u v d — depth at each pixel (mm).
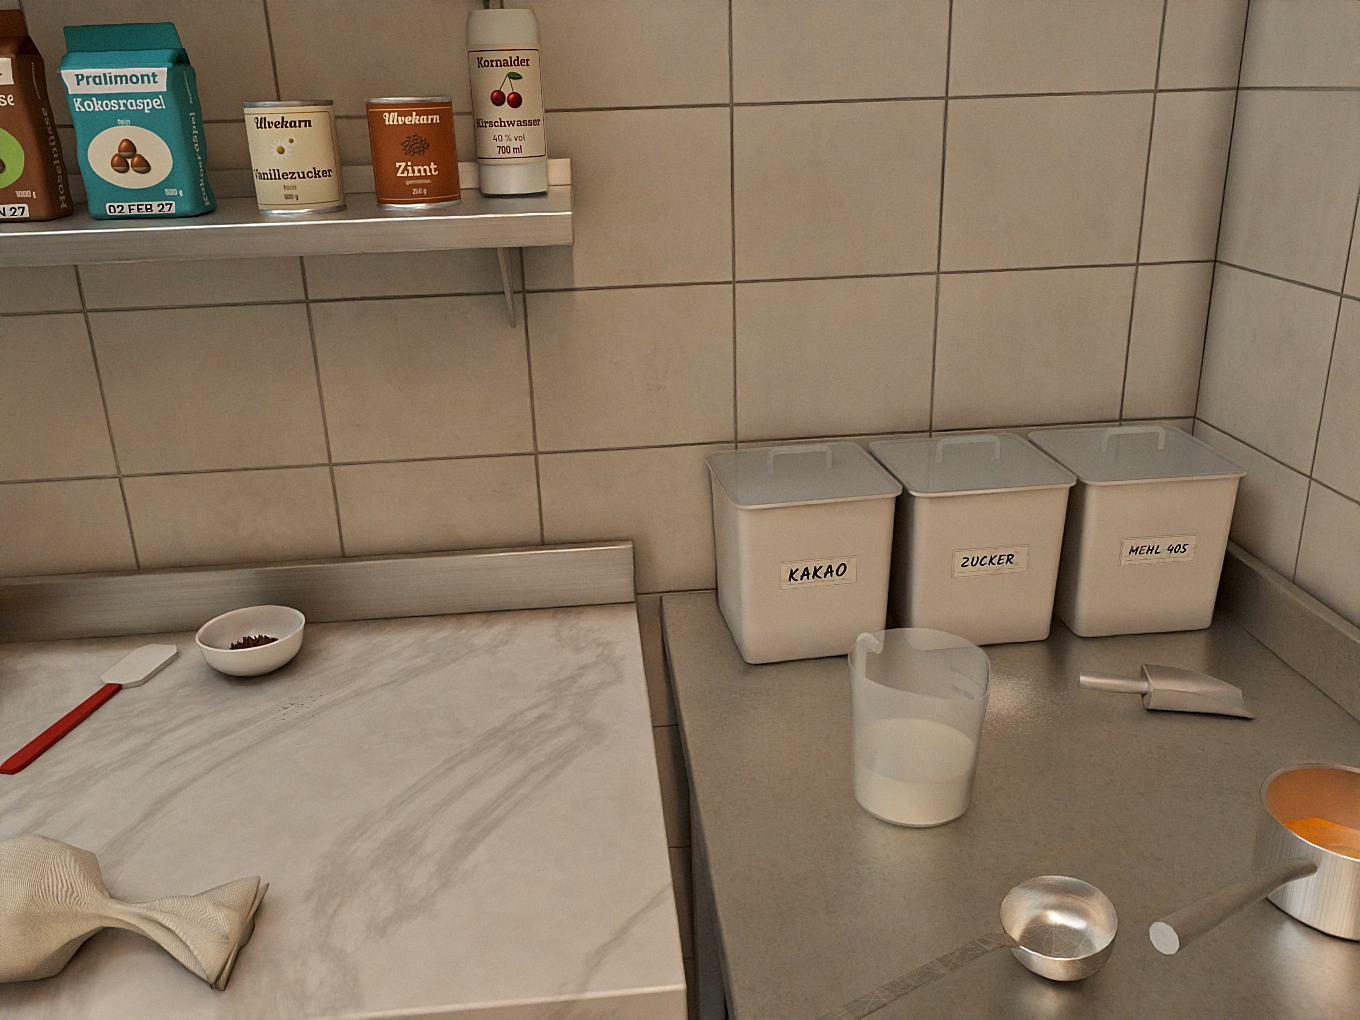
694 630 1406
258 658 1289
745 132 1322
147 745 1192
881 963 869
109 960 896
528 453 1432
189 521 1420
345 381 1378
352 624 1449
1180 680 1220
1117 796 1060
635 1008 855
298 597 1440
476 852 1009
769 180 1343
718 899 942
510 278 1321
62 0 1213
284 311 1343
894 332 1420
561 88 1287
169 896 900
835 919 916
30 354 1334
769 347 1411
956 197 1369
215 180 1271
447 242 1040
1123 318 1440
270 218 1055
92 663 1369
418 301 1353
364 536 1447
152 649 1383
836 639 1319
